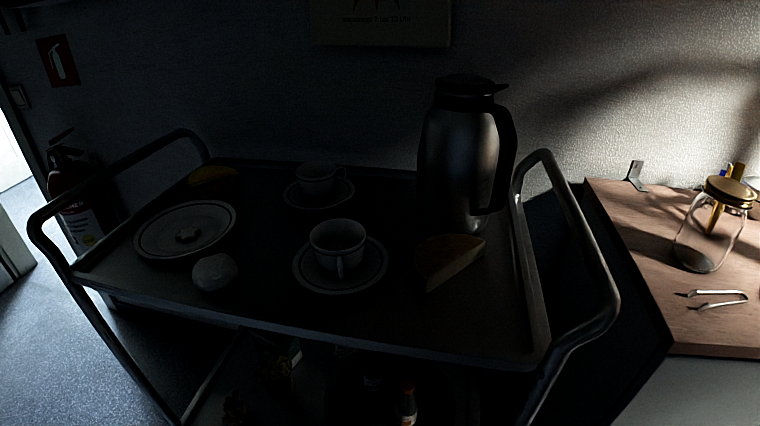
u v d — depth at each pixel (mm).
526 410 434
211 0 703
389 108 766
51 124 1005
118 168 648
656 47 575
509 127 460
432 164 547
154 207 695
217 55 774
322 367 998
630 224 574
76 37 810
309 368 995
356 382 953
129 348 1371
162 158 981
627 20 564
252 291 499
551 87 667
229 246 589
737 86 565
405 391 746
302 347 1057
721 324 379
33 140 1067
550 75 655
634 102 641
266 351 972
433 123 526
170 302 463
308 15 688
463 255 516
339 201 676
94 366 1282
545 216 829
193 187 700
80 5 756
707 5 509
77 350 1342
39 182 1163
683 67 579
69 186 920
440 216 585
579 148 721
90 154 1039
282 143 871
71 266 518
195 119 884
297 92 788
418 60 697
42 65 881
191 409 859
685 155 668
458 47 666
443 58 684
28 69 900
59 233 2106
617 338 523
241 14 710
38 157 1099
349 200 713
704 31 533
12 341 1350
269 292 498
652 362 417
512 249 570
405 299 484
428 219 605
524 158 709
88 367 1276
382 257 534
